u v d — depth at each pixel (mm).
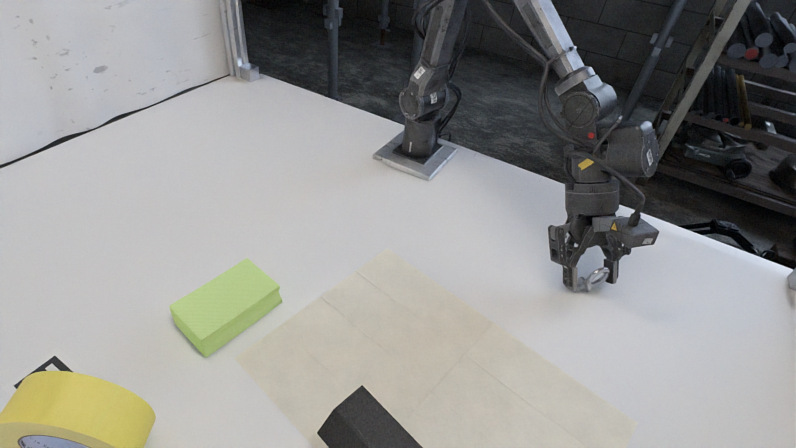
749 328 650
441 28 732
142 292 622
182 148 911
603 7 2987
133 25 932
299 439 484
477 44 3600
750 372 590
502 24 623
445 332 607
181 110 1035
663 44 2014
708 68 1805
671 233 812
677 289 702
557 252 649
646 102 3038
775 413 546
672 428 523
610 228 594
